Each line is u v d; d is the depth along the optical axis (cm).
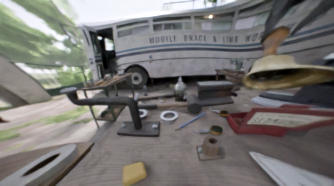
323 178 15.9
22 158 47.5
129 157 20.8
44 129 162.8
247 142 21.2
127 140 26.7
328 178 16.3
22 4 1165.6
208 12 256.2
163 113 37.9
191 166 17.8
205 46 296.1
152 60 319.5
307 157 19.5
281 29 20.4
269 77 19.3
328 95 31.9
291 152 19.8
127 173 15.3
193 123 32.6
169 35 290.1
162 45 302.9
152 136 27.8
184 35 287.4
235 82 142.6
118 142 25.7
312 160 19.2
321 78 15.3
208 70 322.2
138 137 28.0
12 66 293.0
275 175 15.4
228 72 166.2
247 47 285.5
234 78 145.4
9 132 172.2
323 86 32.4
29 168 38.4
